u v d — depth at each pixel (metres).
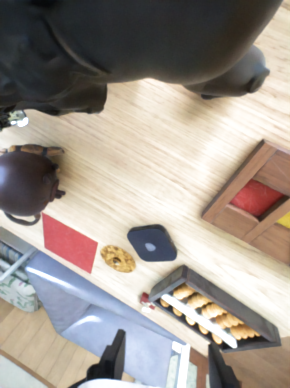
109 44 0.091
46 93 0.106
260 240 0.252
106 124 0.263
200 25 0.079
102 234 0.403
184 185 0.268
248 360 1.879
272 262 0.282
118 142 0.271
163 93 0.215
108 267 0.468
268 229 0.240
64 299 0.928
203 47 0.086
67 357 1.983
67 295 0.923
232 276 0.328
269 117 0.192
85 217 0.394
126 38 0.088
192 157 0.243
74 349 2.041
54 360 1.938
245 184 0.230
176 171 0.261
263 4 0.076
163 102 0.220
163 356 1.052
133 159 0.277
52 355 1.956
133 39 0.089
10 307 2.098
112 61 0.099
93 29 0.086
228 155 0.225
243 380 2.125
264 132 0.200
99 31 0.087
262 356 1.753
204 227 0.294
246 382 2.121
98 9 0.081
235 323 0.350
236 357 1.938
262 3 0.076
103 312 1.121
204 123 0.216
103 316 1.108
